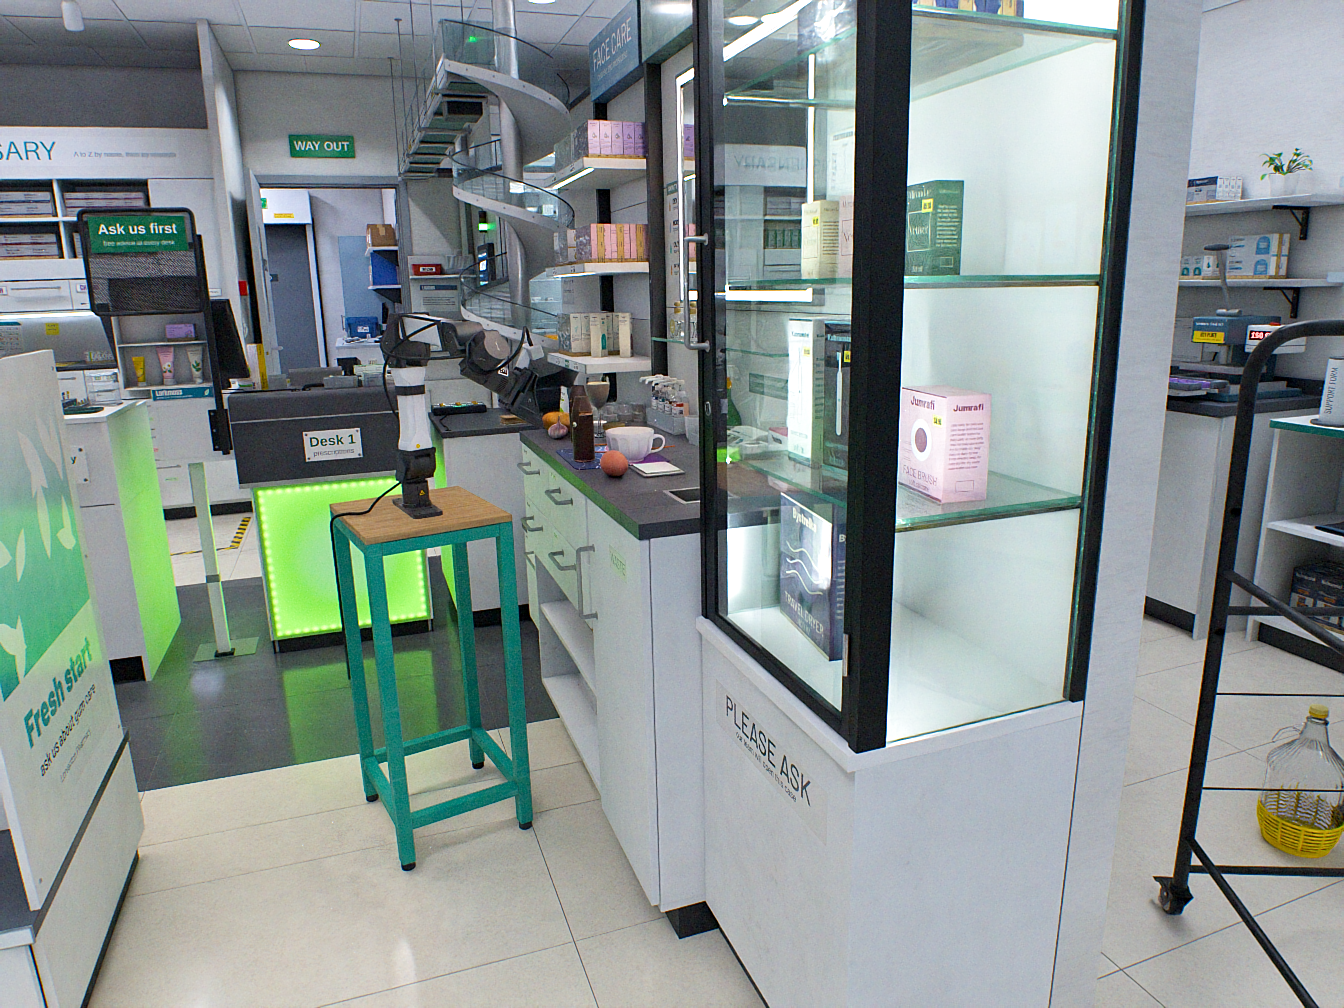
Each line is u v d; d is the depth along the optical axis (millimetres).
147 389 3069
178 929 1877
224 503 5526
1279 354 3448
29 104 5568
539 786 2425
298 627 3352
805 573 1543
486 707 2895
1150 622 3475
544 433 2639
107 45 5220
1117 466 1230
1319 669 3009
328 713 2868
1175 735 2605
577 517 2071
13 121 5557
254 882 2034
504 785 2186
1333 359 2885
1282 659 3099
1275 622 3158
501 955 1800
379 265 7999
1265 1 3330
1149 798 2290
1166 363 1222
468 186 3560
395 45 5508
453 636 3498
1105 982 1684
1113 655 1309
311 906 1951
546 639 2853
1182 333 3854
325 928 1882
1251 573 3320
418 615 3507
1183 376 3529
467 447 3396
